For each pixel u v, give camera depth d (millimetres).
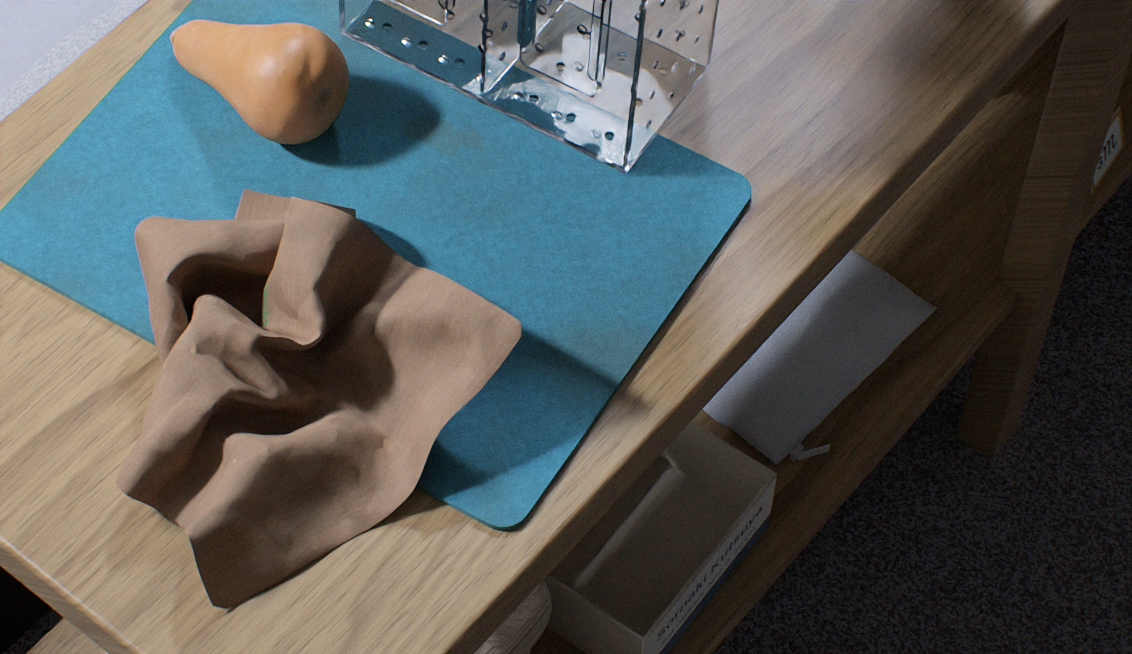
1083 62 1842
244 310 1435
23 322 1437
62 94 1529
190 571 1350
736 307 1451
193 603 1339
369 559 1356
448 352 1382
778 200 1494
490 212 1481
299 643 1327
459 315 1374
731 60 1554
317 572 1351
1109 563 2209
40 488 1376
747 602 1911
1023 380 2186
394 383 1400
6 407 1405
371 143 1508
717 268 1466
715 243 1471
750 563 1929
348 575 1350
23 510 1369
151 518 1367
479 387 1363
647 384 1421
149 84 1530
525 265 1460
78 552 1355
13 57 1751
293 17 1561
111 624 1331
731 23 1570
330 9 1566
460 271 1457
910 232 2106
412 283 1399
